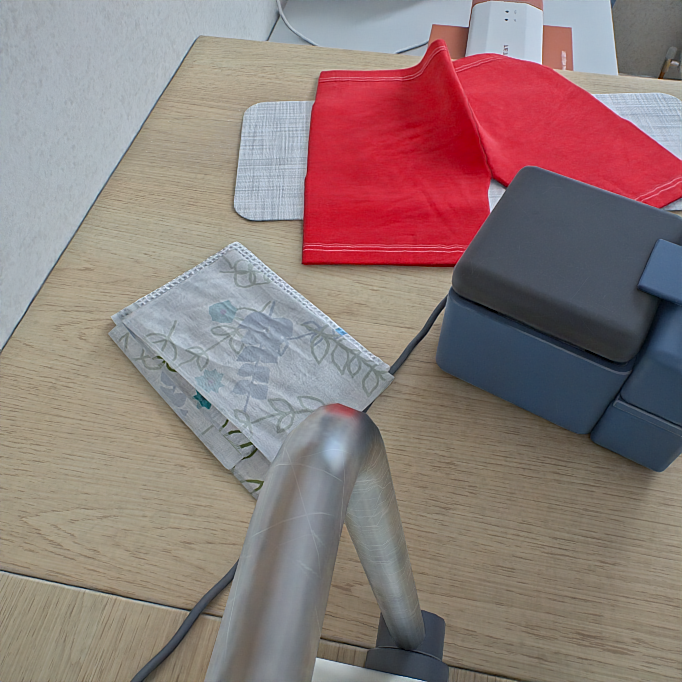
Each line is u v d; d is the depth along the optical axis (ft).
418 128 2.314
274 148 2.278
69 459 1.570
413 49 3.644
